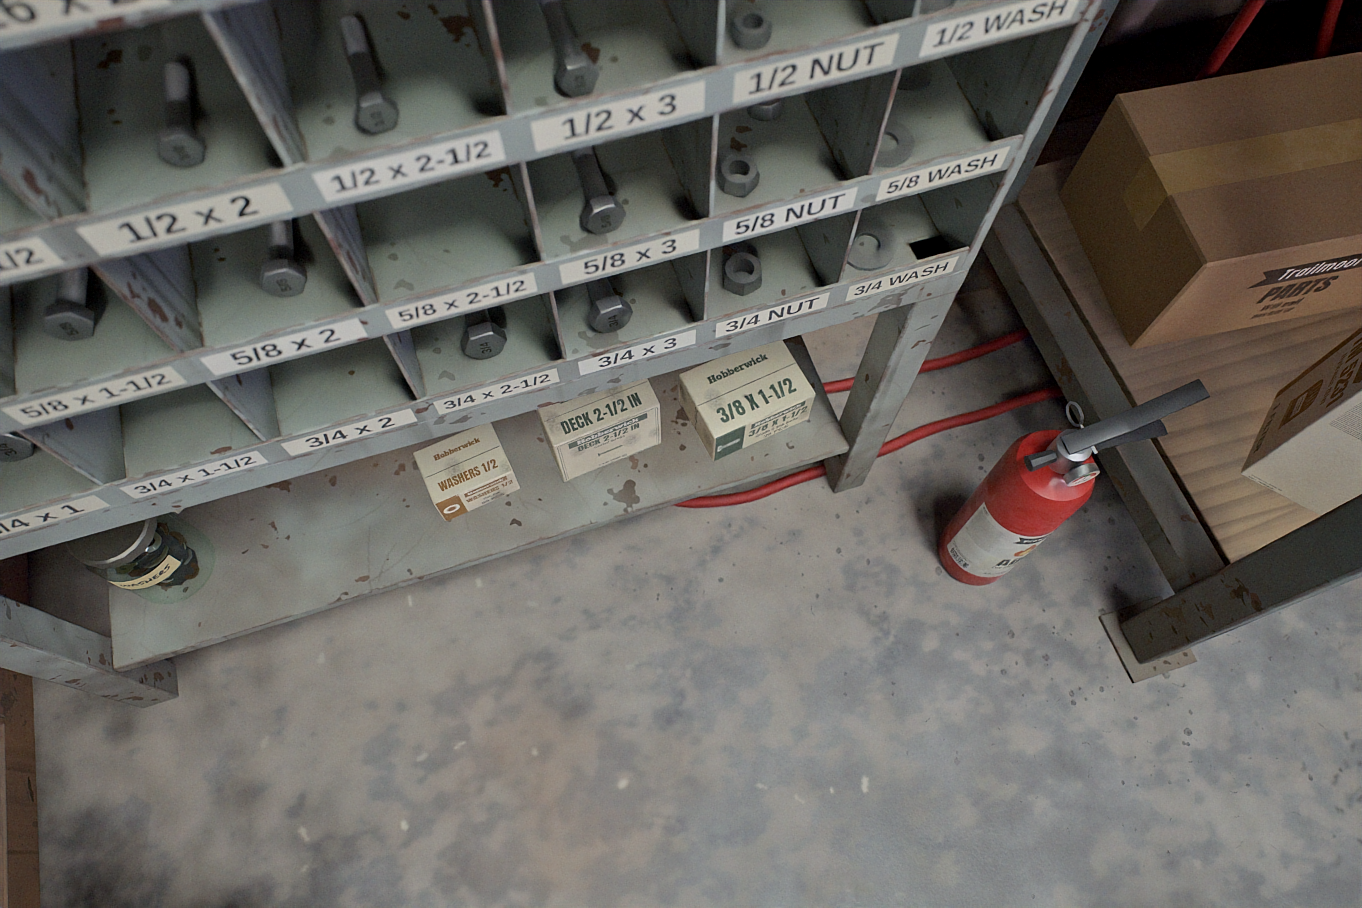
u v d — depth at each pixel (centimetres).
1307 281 97.3
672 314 71.6
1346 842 99.7
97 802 100.1
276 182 43.9
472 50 50.7
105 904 96.2
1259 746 103.5
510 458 102.0
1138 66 143.5
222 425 67.5
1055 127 139.1
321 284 58.5
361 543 97.9
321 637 107.4
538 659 106.5
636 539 112.5
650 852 98.5
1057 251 109.2
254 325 57.2
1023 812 100.5
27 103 43.3
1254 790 101.7
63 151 45.5
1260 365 103.3
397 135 48.3
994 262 112.6
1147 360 103.4
